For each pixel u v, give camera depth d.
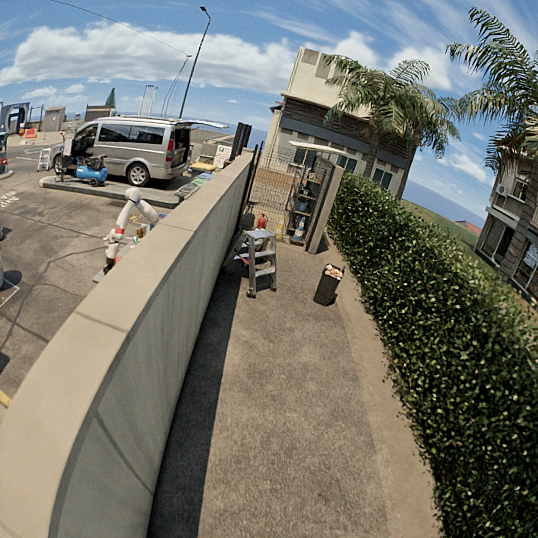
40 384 0.406
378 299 3.753
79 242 3.517
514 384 1.174
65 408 0.395
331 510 1.280
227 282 3.746
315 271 4.736
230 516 1.145
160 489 1.192
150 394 1.034
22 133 13.547
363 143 12.618
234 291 3.603
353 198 5.523
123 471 0.634
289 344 2.963
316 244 5.263
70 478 0.277
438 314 2.376
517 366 1.149
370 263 4.432
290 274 4.411
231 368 2.453
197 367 2.346
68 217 4.093
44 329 1.963
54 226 3.672
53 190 5.044
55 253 3.069
